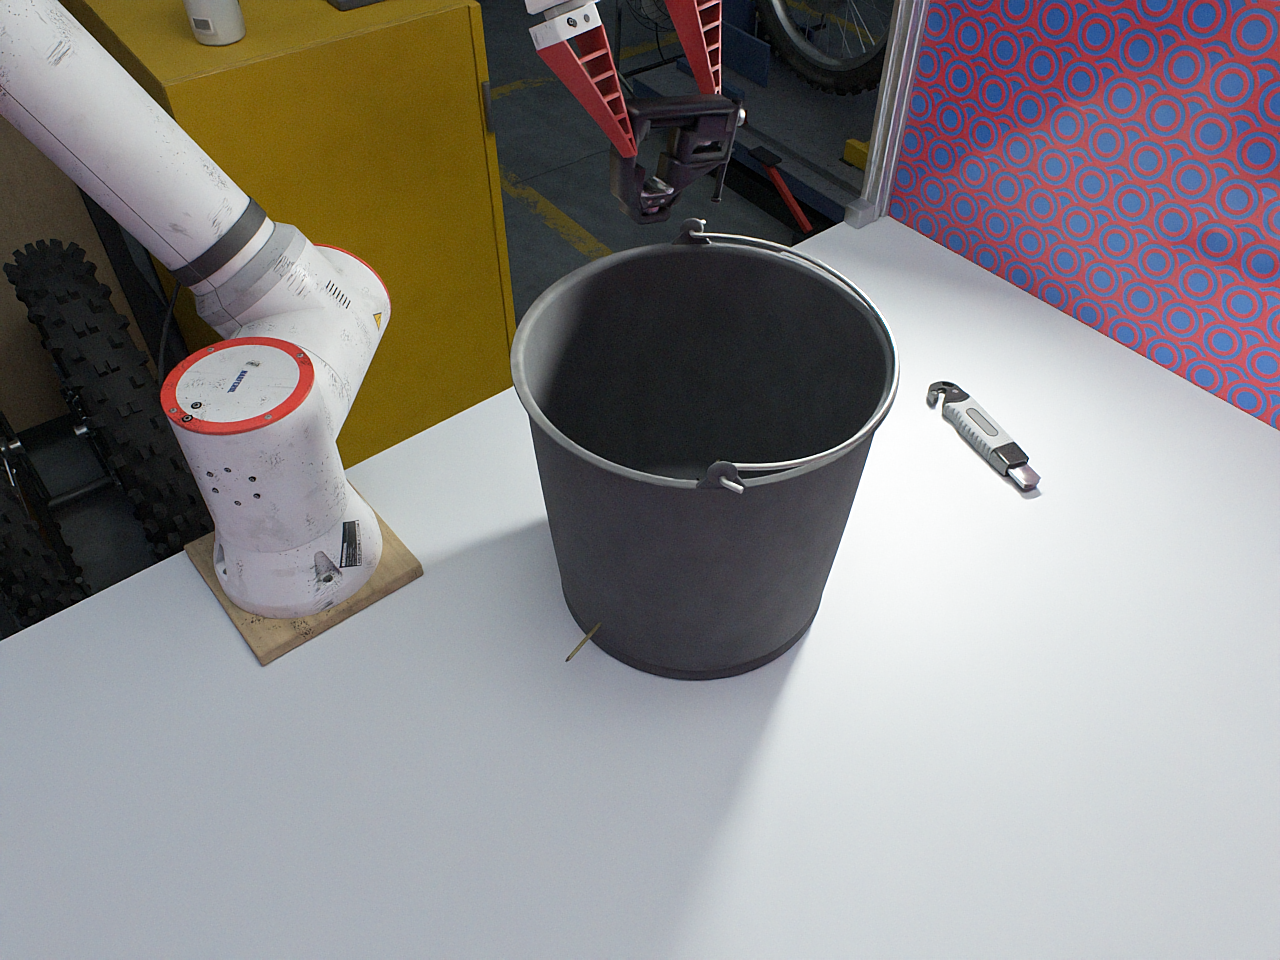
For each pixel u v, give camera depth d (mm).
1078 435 1120
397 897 771
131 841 801
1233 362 1132
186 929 755
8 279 1906
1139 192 1126
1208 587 977
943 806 823
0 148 1909
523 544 1010
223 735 864
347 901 769
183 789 830
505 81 3685
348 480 1046
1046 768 847
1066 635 938
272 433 802
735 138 3000
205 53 1416
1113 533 1023
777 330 924
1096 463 1091
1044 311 1273
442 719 875
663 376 981
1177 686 902
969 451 1102
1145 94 1072
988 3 1162
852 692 895
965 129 1261
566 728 870
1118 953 746
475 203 1754
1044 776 842
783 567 797
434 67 1564
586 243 2978
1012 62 1172
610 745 859
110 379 1655
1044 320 1261
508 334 1980
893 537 1018
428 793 829
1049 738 866
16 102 772
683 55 3798
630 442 1020
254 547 882
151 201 827
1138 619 951
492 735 865
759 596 815
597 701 888
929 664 916
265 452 809
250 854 794
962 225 1331
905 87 1288
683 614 822
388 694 892
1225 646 931
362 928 756
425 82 1569
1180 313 1154
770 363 951
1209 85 1020
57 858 791
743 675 907
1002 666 915
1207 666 916
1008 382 1180
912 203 1379
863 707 885
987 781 838
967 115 1250
